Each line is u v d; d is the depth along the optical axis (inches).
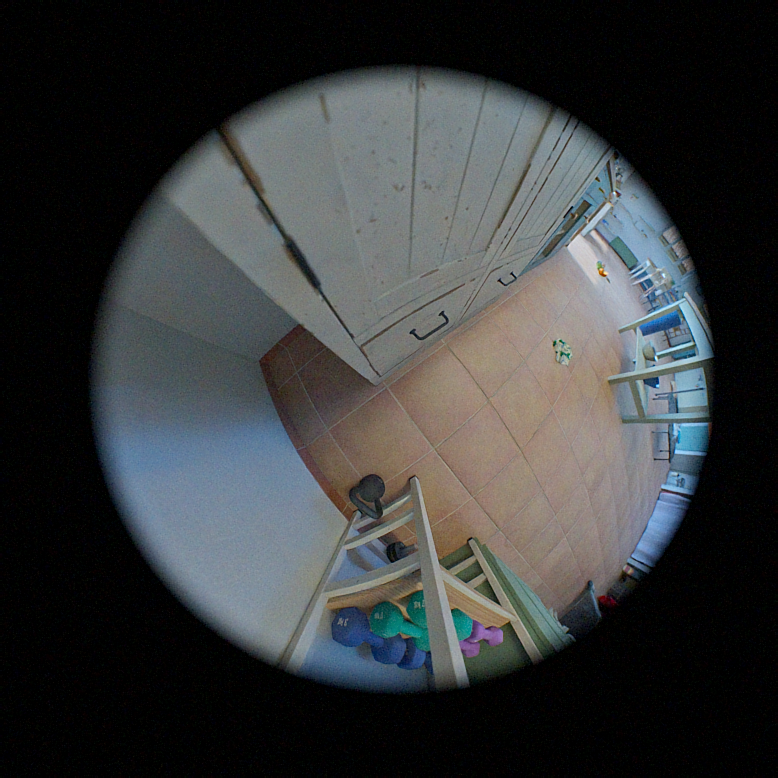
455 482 23.39
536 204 5.31
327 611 4.98
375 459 24.35
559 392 26.30
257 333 20.06
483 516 21.65
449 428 25.34
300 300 4.70
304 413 25.74
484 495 22.64
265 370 25.34
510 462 23.81
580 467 22.30
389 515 22.16
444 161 2.33
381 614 4.53
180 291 6.20
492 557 14.39
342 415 25.77
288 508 12.56
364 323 9.06
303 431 25.09
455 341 28.34
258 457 13.75
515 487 22.63
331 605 5.33
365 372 17.00
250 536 6.50
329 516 16.98
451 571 15.42
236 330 16.28
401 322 12.18
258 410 18.49
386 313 9.71
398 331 13.37
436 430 25.30
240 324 16.21
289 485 15.34
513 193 4.25
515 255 12.57
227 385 14.45
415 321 13.75
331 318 6.77
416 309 11.93
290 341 27.79
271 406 22.09
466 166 2.63
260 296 15.76
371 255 5.18
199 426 8.17
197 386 9.58
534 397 26.18
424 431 25.28
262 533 7.68
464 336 28.57
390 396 26.43
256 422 16.82
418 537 9.97
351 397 26.37
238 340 17.75
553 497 21.34
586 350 28.66
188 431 6.75
